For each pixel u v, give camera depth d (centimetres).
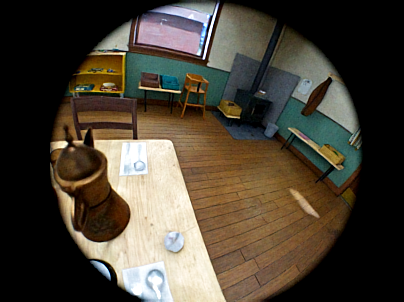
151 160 56.9
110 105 78.4
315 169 234.9
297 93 257.7
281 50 276.0
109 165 49.1
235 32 236.8
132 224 36.2
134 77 233.5
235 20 220.8
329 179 212.4
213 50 248.7
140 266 29.0
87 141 29.8
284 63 274.9
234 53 264.7
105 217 28.5
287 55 265.1
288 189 183.0
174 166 57.7
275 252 111.4
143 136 190.2
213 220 122.6
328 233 138.4
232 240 112.3
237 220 128.5
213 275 31.7
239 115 295.2
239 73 294.8
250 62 285.0
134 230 35.2
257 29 242.6
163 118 245.4
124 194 42.3
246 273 93.9
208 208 130.7
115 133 179.3
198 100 295.8
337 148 200.2
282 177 200.9
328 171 214.7
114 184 43.9
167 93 275.1
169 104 284.6
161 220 39.5
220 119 309.4
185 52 243.7
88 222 26.5
